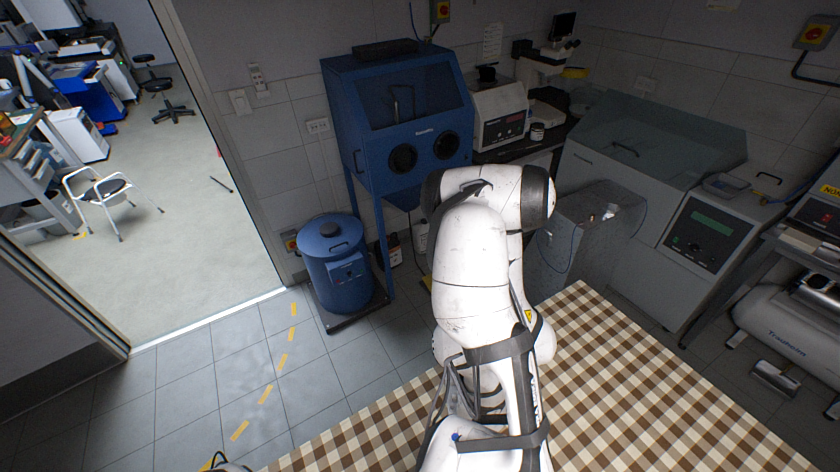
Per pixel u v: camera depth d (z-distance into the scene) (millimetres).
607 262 1890
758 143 1814
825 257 1289
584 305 1165
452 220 456
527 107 1981
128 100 5596
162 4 1315
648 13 2041
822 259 1282
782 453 820
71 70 4212
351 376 1900
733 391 1766
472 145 1880
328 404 1789
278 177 1935
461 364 661
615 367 996
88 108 4631
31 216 2801
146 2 6537
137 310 2305
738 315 1844
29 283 1548
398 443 865
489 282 438
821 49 1483
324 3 1589
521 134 2082
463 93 1735
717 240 1584
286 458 849
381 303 2217
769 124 1749
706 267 1669
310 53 1674
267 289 2405
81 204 3310
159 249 2769
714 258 1618
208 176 3631
